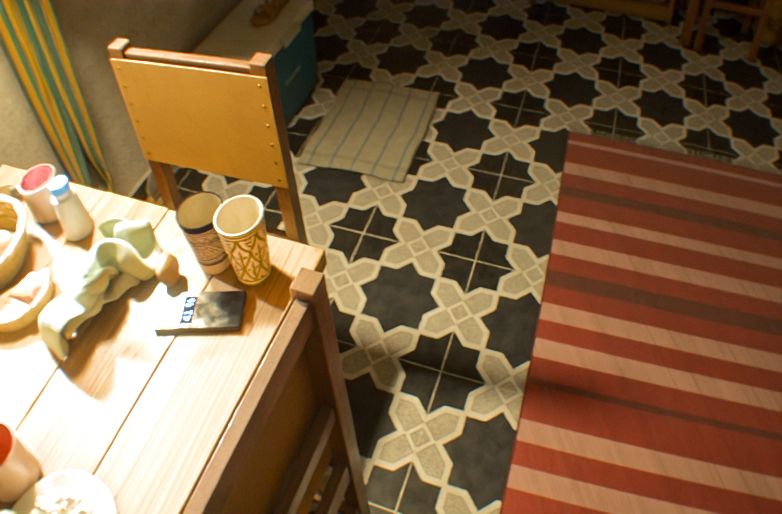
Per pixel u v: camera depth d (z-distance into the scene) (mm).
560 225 2099
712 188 2170
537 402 1672
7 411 867
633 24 2979
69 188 1054
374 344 1843
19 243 1024
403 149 2407
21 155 1680
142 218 1128
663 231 2048
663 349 1745
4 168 1270
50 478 773
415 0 3239
